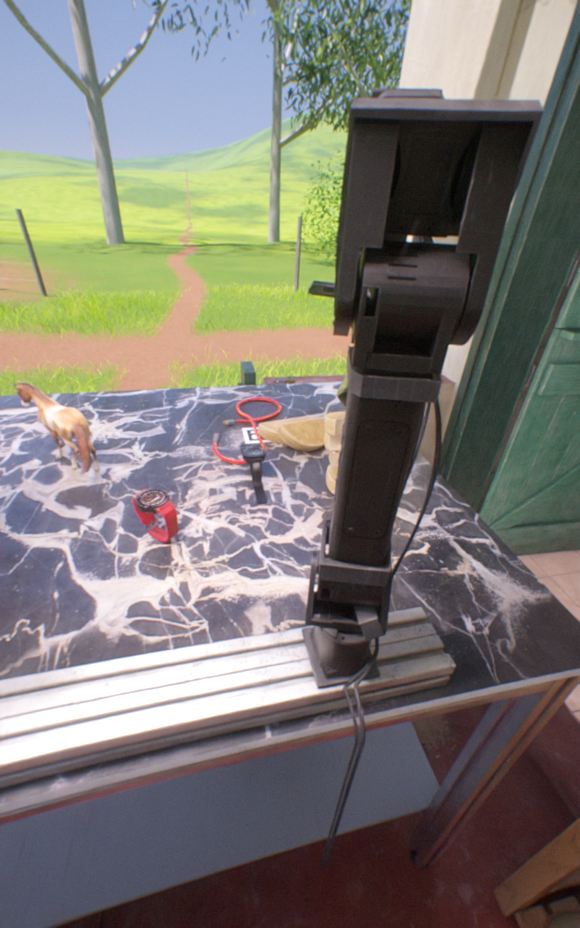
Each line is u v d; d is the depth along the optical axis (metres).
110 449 0.863
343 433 0.312
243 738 0.403
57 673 0.410
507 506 1.686
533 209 1.072
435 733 1.236
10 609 0.517
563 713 1.309
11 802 0.358
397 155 0.241
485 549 0.651
